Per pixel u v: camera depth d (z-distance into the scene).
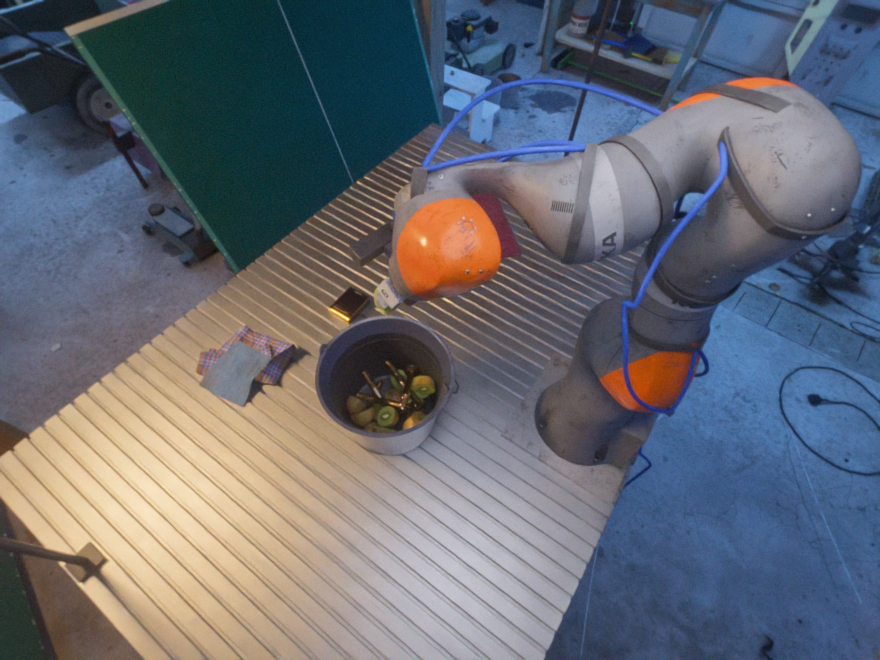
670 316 0.693
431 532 1.039
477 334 1.351
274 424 1.176
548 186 0.521
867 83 3.556
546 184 0.523
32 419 2.041
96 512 1.045
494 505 1.076
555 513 1.070
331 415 0.950
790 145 0.459
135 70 1.514
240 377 1.238
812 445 2.065
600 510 1.076
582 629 1.646
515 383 1.261
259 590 0.966
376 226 1.598
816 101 0.484
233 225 1.914
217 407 1.199
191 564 0.990
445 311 1.397
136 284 2.491
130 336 2.301
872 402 2.196
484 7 4.631
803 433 2.096
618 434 1.033
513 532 1.049
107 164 3.066
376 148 2.370
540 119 3.504
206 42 1.647
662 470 1.982
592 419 0.997
